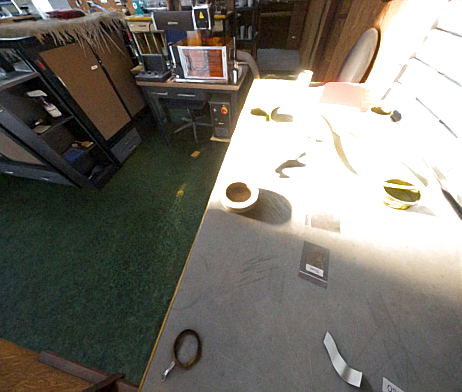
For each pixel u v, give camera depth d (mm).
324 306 209
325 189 324
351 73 978
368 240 259
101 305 1007
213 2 2975
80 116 1308
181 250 1199
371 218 282
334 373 173
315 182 337
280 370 176
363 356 180
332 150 392
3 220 1407
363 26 1072
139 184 1619
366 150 393
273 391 167
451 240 254
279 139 432
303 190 325
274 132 453
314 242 260
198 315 207
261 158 388
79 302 1020
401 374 171
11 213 1456
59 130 1343
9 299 1043
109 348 880
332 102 527
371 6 1011
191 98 1435
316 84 650
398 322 197
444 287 217
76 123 1316
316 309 207
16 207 1495
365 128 450
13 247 1258
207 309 211
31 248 1240
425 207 292
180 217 1362
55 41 1096
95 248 1231
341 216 287
